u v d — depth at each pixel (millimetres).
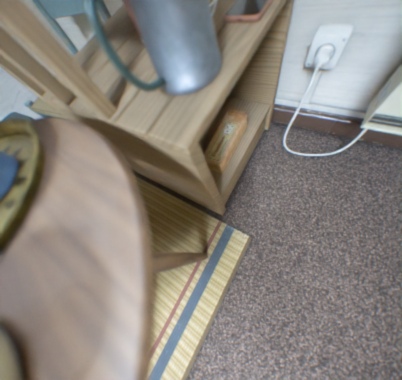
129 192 174
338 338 403
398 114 347
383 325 391
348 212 494
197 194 470
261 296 475
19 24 169
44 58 194
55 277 159
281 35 386
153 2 165
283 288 468
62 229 180
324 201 522
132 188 179
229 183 505
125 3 290
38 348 138
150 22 181
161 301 537
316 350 406
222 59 261
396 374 360
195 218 611
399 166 503
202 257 499
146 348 124
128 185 179
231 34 280
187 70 221
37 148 219
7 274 177
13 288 168
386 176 502
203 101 238
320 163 569
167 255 327
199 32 195
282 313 449
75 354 128
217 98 233
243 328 459
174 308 519
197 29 192
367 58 387
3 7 157
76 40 890
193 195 523
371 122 398
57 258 167
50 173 222
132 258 145
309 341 415
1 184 216
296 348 416
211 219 593
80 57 416
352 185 518
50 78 303
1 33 242
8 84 808
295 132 637
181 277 548
